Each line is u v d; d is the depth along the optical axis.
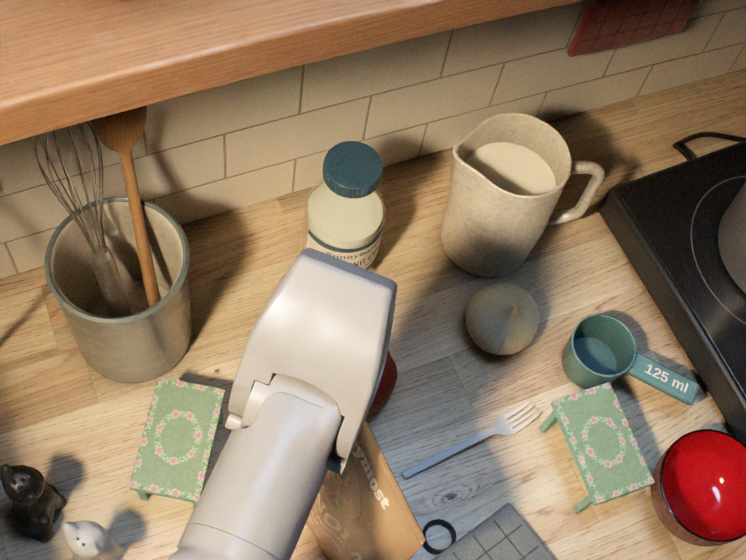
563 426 0.867
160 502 0.854
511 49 0.949
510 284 0.937
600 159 1.095
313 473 0.566
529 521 0.882
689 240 0.984
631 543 0.881
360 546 0.745
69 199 0.874
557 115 1.108
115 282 0.843
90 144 0.817
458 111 1.014
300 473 0.558
